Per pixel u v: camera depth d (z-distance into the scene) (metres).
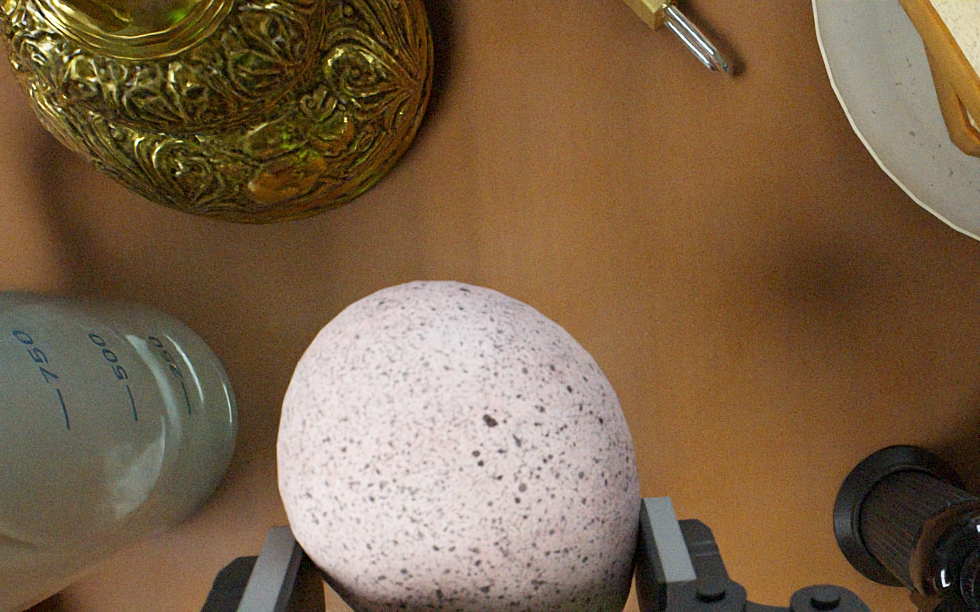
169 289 0.398
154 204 0.396
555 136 0.426
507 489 0.182
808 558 0.456
